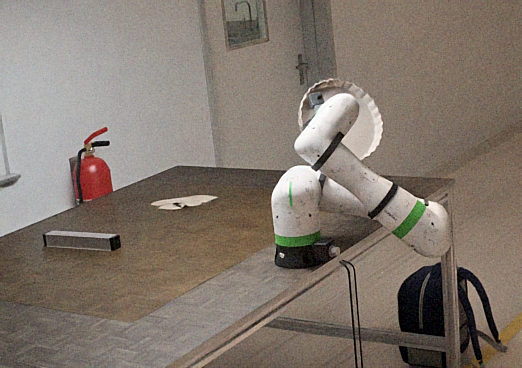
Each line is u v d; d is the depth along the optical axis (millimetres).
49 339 2623
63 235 3416
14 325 2746
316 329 4270
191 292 2876
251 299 2774
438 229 2922
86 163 4220
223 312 2699
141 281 3010
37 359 2497
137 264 3174
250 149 5644
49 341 2609
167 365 2396
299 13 5964
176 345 2508
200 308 2745
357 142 3394
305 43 6005
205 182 4141
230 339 2644
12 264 3298
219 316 2673
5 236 3643
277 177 4101
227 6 10314
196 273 3033
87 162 4224
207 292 2864
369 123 3436
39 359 2496
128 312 2765
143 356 2459
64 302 2892
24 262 3308
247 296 2800
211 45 5314
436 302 4105
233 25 10307
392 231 2953
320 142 2913
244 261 3101
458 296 4088
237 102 5524
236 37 9625
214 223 3540
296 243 2976
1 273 3214
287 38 5878
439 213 3008
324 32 5929
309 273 2934
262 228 3422
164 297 2855
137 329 2637
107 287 2986
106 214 3803
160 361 2420
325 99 3408
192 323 2643
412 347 4026
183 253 3239
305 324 4282
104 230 3591
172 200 3899
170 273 3057
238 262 3096
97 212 3845
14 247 3491
